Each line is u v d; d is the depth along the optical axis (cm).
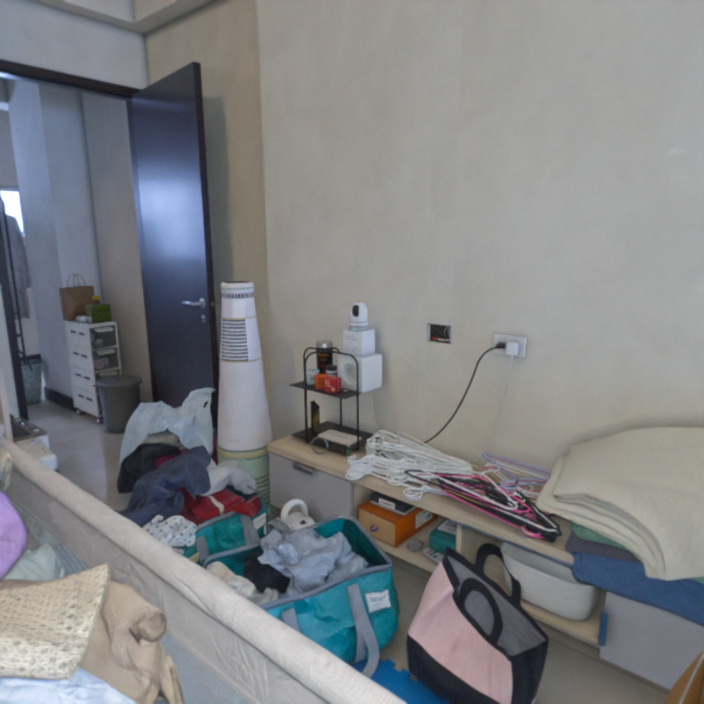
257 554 171.6
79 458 323.8
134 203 360.4
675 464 144.4
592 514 141.3
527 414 186.4
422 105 193.0
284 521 201.8
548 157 167.7
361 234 220.7
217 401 268.6
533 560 177.1
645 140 150.0
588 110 158.2
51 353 426.0
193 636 67.0
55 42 283.1
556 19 159.7
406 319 213.1
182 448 257.1
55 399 434.0
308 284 245.3
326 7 213.3
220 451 241.6
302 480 214.5
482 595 166.9
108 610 68.9
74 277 396.5
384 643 162.5
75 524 87.6
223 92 280.9
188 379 314.5
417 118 195.2
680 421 155.9
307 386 223.4
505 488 168.1
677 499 133.2
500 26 170.6
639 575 132.1
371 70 204.5
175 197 292.5
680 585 126.9
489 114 177.6
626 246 157.6
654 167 149.7
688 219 146.5
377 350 225.3
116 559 78.7
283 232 250.4
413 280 207.9
